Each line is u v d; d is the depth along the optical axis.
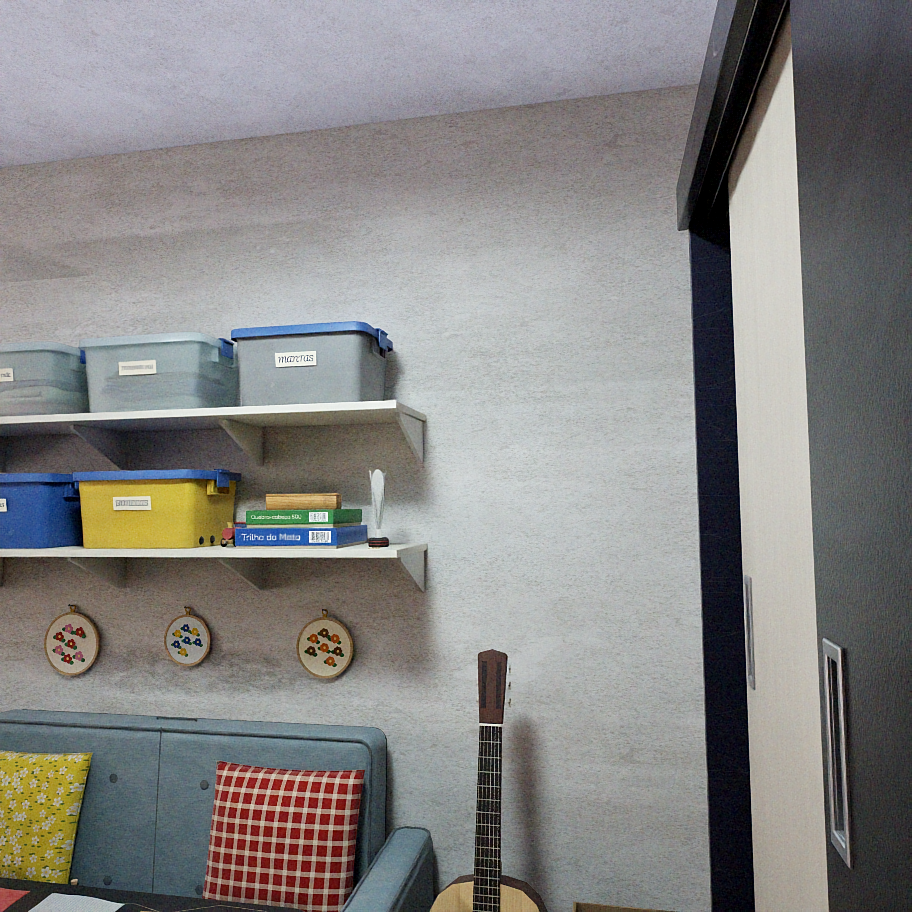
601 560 1.980
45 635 2.291
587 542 1.990
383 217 2.164
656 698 1.931
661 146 2.014
